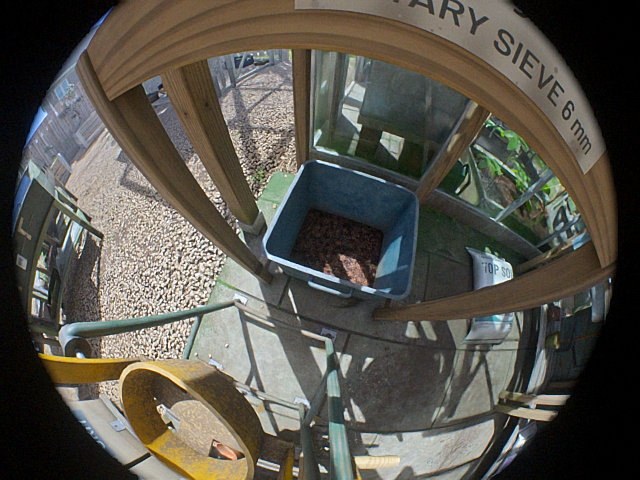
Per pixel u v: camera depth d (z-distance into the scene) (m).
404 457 0.328
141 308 0.613
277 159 1.020
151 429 0.074
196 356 0.559
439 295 0.709
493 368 0.500
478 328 0.553
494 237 0.834
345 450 0.108
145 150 0.110
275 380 0.552
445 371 0.547
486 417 0.340
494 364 0.511
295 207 0.639
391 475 0.264
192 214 0.210
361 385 0.550
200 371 0.149
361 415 0.485
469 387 0.478
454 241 0.832
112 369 0.091
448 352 0.585
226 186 0.504
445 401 0.469
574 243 0.249
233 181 0.505
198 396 0.103
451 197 0.777
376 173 0.854
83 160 1.300
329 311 0.683
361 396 0.528
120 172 1.032
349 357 0.605
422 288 0.727
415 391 0.516
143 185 0.942
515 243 0.762
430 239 0.829
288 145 1.076
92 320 0.492
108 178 1.012
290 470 0.078
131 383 0.097
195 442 0.103
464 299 0.228
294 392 0.532
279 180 0.944
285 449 0.122
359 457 0.119
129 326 0.174
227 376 0.170
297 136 0.558
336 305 0.694
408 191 0.573
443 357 0.577
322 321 0.665
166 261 0.726
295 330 0.587
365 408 0.500
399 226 0.647
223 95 1.496
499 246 0.826
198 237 0.803
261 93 1.454
